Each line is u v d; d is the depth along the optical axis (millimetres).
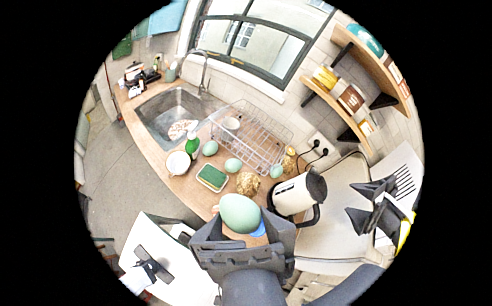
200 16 306
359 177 328
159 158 406
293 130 633
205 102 676
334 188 457
